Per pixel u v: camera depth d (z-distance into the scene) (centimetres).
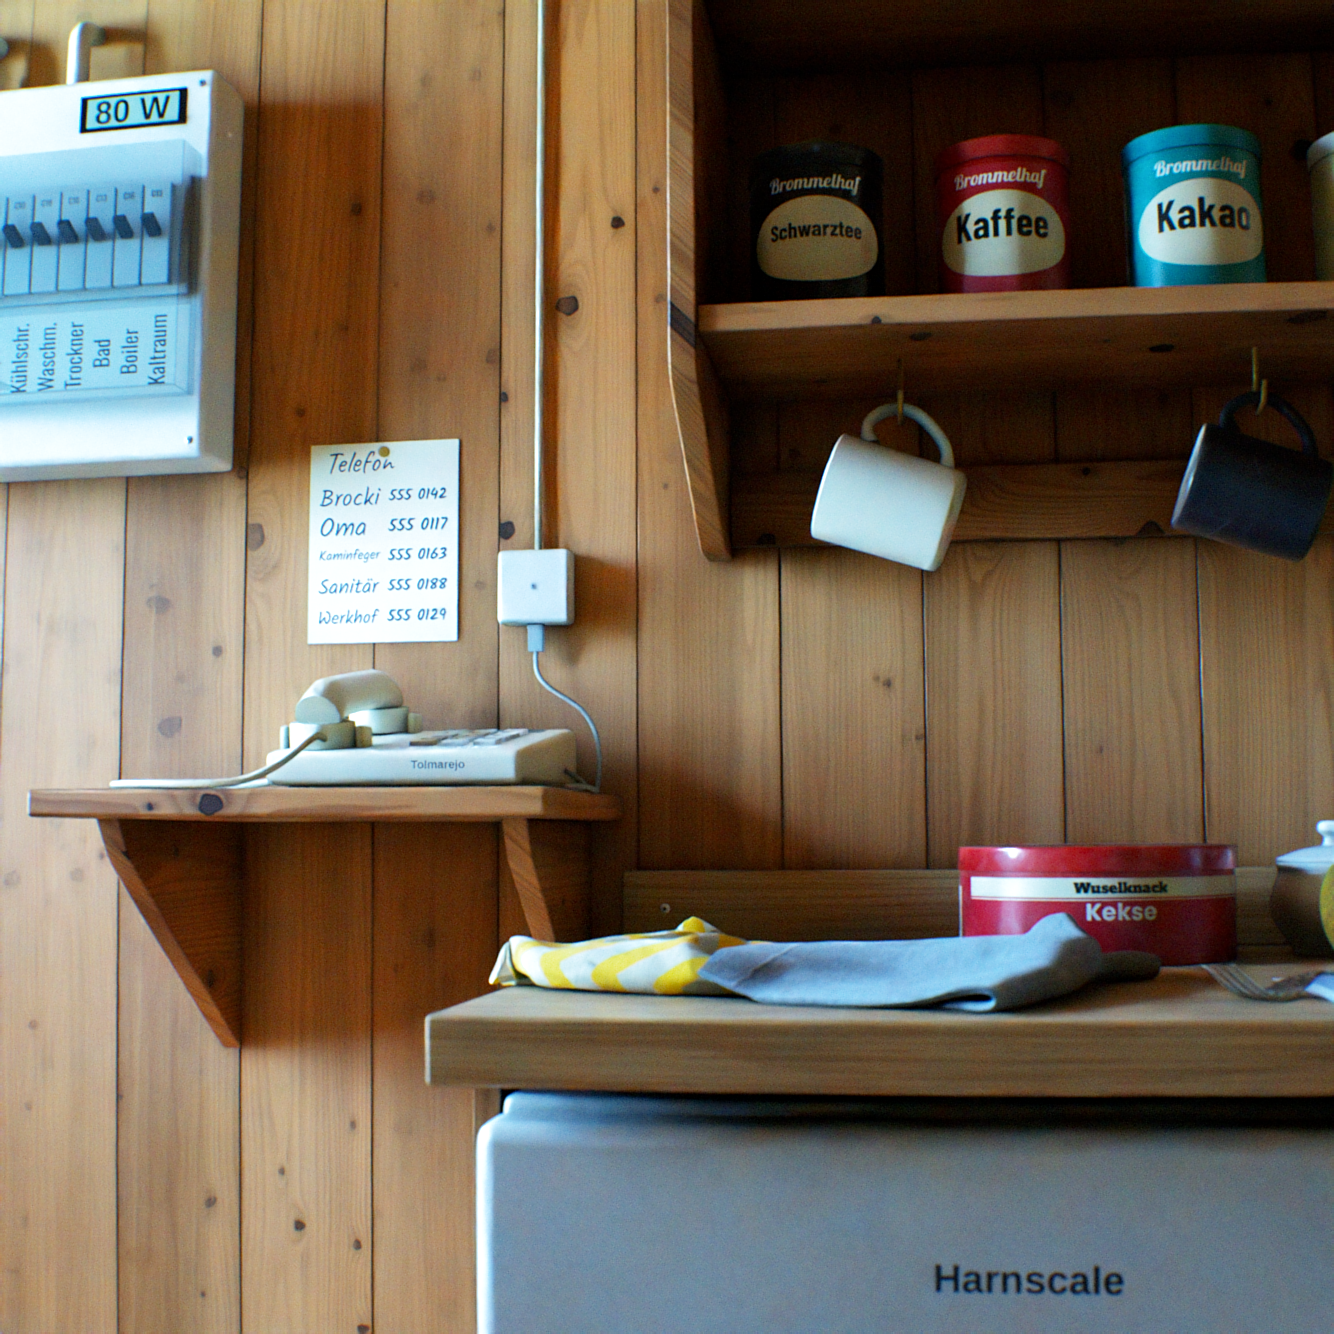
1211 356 130.8
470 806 116.4
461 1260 143.5
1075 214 143.2
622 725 145.3
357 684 133.5
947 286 130.1
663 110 149.3
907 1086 82.7
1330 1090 79.7
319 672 149.7
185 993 149.1
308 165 153.9
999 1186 83.1
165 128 148.8
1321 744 136.7
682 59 126.5
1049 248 127.7
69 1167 149.4
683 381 125.3
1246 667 138.1
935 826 140.7
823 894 139.9
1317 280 128.6
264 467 152.1
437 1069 86.2
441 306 150.9
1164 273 125.5
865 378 137.8
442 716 147.7
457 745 128.8
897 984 93.2
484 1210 86.9
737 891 141.0
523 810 115.8
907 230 145.3
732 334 125.7
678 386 125.7
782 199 129.9
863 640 142.9
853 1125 85.8
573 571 146.3
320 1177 145.9
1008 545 141.8
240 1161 147.2
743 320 124.6
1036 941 95.2
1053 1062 81.7
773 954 97.1
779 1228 84.5
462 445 149.5
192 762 150.7
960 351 130.0
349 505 150.4
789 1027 83.7
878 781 141.7
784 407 145.5
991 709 140.9
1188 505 124.0
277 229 153.8
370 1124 145.6
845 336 126.2
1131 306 120.5
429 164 152.2
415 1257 144.1
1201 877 115.8
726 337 126.4
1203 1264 81.3
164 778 151.0
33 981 151.3
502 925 145.4
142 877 129.7
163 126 148.8
